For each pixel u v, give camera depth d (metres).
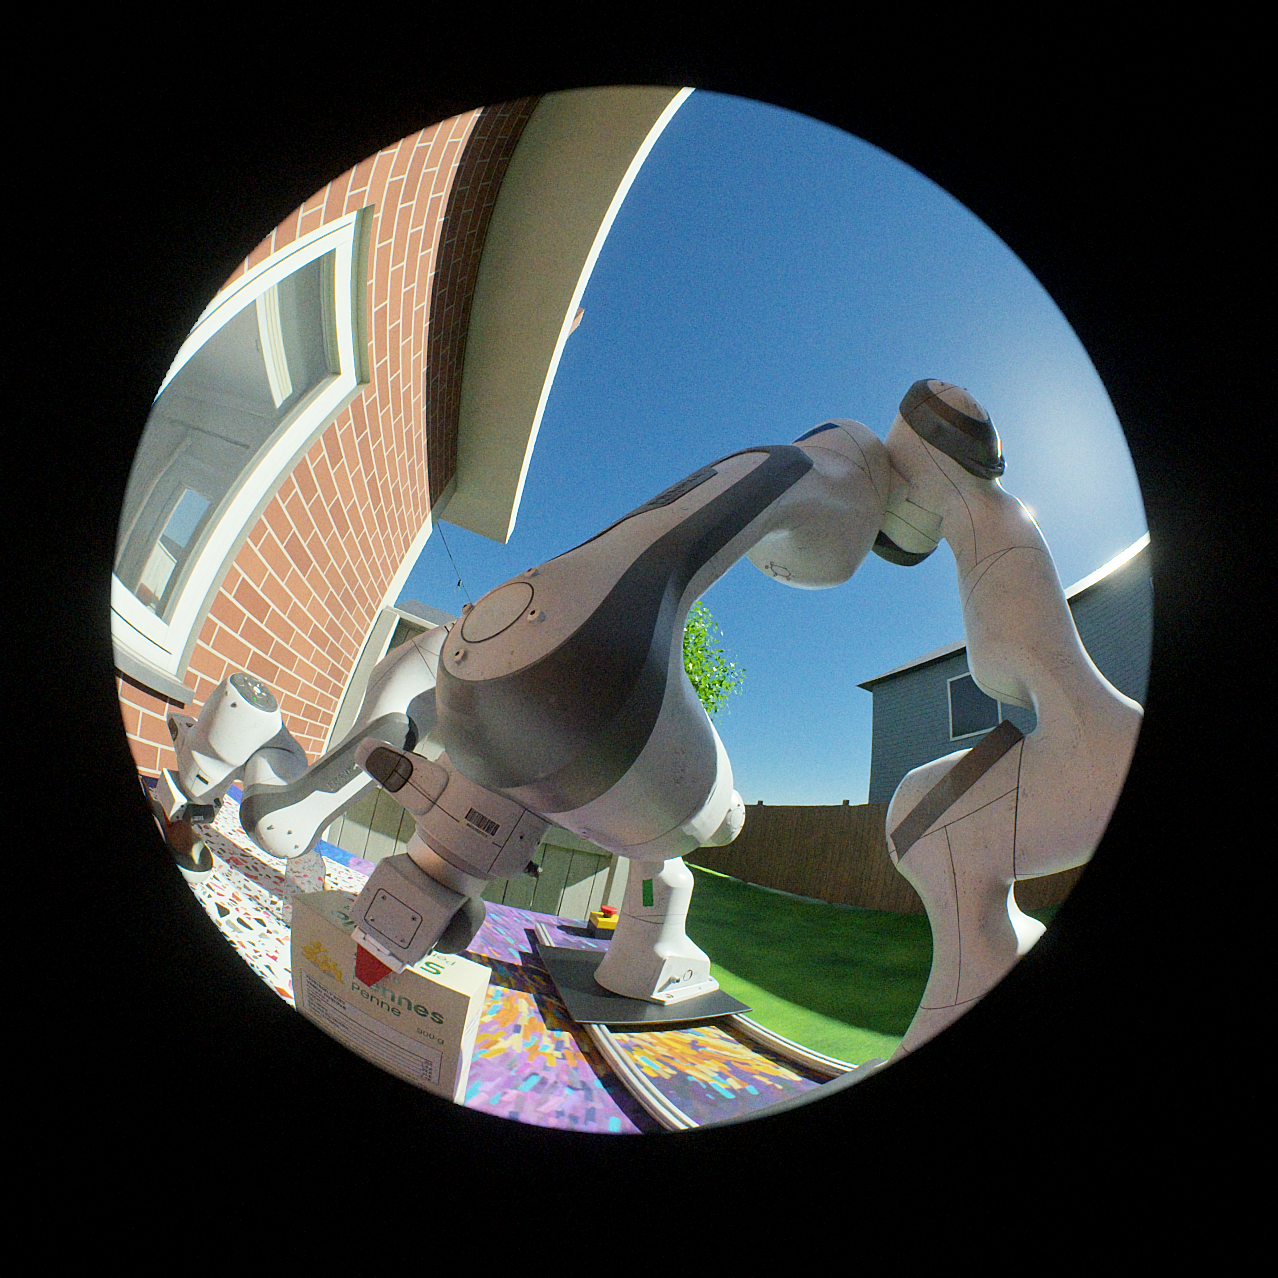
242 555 0.610
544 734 0.110
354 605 1.404
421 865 0.182
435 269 0.813
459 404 1.679
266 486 0.653
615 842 0.163
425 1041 0.113
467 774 0.123
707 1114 0.132
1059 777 0.117
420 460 1.543
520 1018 0.314
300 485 0.766
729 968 2.226
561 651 0.116
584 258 1.007
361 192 0.309
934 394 0.244
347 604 1.332
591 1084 0.191
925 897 0.176
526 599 0.131
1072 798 0.100
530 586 0.137
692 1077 0.218
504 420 1.747
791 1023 1.245
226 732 0.254
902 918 3.377
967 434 0.231
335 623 1.265
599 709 0.112
